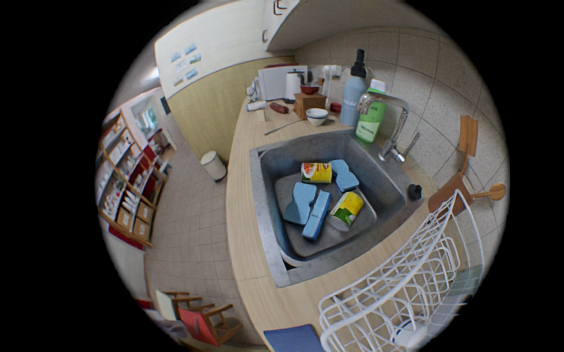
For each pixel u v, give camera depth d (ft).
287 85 1.916
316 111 1.502
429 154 0.752
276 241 0.631
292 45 1.815
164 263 1.751
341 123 1.556
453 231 0.449
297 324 0.303
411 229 0.605
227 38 1.227
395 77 0.719
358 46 0.811
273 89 2.234
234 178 0.949
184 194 4.119
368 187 1.224
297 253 0.971
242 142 1.304
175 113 2.229
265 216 0.731
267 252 0.587
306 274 0.509
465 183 0.343
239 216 0.735
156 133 5.687
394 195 0.882
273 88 2.214
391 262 0.494
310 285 0.474
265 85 2.087
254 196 0.825
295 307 0.383
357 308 0.343
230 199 0.818
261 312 0.344
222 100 2.995
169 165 5.234
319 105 1.498
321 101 1.453
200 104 2.646
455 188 0.375
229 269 2.471
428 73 0.328
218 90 2.638
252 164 1.034
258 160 1.064
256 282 0.472
